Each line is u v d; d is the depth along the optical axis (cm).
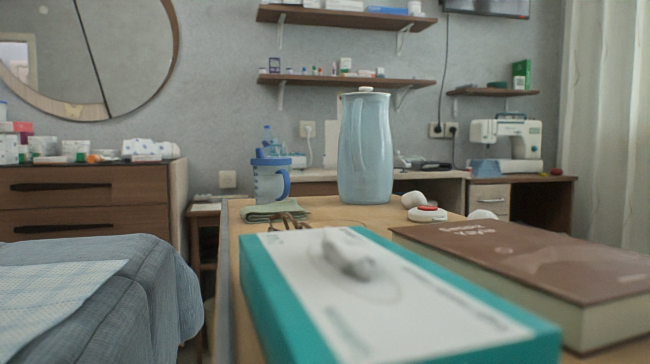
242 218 62.1
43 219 143.4
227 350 22.7
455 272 33.2
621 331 24.5
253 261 27.2
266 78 186.2
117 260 58.4
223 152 204.8
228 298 30.3
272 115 209.0
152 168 150.8
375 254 24.0
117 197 148.7
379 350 15.6
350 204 78.4
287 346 16.7
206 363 170.5
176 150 183.7
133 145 178.1
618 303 24.1
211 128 202.2
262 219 61.0
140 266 63.5
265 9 183.3
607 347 23.8
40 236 143.6
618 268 28.7
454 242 36.2
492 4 221.0
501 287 28.6
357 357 15.1
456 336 16.7
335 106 216.8
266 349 22.3
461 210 186.1
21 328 38.0
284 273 24.7
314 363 14.7
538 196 226.1
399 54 222.1
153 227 152.8
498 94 228.3
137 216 151.1
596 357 23.1
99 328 42.5
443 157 235.6
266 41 204.7
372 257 23.4
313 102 213.6
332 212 69.9
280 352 18.4
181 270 86.1
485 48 235.5
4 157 142.2
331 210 71.8
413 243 38.7
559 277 26.9
